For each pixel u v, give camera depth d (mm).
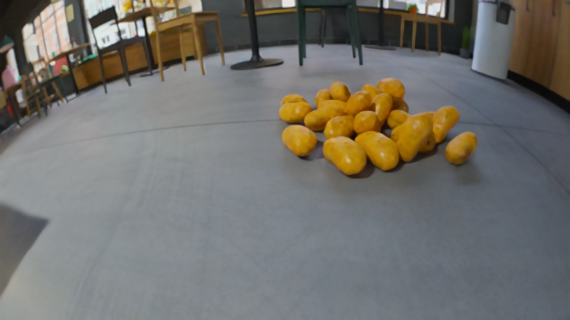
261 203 380
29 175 538
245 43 2828
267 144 545
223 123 676
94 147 650
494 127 590
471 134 418
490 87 1078
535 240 240
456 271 240
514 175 382
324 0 1145
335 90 630
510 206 313
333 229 326
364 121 455
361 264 273
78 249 287
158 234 327
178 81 1410
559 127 621
